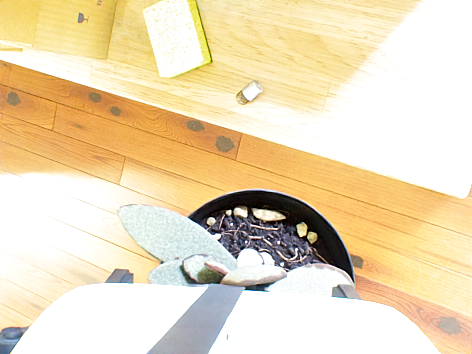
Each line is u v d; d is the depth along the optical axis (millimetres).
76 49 688
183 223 262
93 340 129
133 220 256
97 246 1730
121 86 736
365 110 611
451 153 580
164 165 1611
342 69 618
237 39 665
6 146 1848
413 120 592
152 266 1654
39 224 1817
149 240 258
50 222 1798
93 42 710
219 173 1543
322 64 627
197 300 150
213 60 680
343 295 225
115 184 1685
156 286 171
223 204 284
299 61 637
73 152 1739
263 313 152
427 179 591
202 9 680
